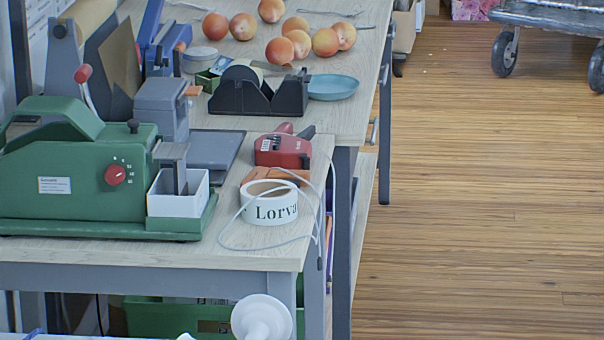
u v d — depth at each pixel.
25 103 2.432
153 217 2.384
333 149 2.904
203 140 2.802
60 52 2.572
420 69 6.400
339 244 3.042
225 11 3.879
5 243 2.411
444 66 6.441
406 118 5.757
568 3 6.052
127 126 2.425
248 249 2.371
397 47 6.389
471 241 4.590
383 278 4.333
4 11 3.009
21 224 2.426
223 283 2.416
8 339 2.340
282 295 2.397
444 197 4.949
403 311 4.121
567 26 6.017
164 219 2.382
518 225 4.710
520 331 3.997
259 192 2.540
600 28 5.949
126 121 2.680
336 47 3.427
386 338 3.964
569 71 6.351
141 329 3.246
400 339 3.958
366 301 4.185
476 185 5.053
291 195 2.474
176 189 2.420
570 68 6.394
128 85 2.732
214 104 3.033
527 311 4.114
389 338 3.964
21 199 2.432
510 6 6.283
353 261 4.018
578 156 5.323
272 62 3.353
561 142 5.470
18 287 2.461
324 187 2.923
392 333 3.992
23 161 2.406
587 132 5.577
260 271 2.400
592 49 6.681
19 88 2.998
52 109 2.399
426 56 6.595
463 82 6.210
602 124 5.665
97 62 2.876
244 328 2.252
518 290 4.246
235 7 3.920
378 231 4.673
